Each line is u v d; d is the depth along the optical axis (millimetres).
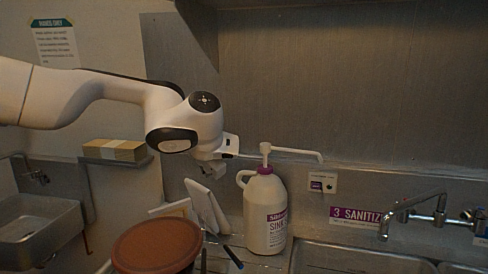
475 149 933
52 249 1223
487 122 903
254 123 1092
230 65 1048
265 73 1024
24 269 1142
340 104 993
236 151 742
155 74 1134
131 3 1075
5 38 1262
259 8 965
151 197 1332
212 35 970
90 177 1387
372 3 882
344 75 962
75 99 523
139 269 655
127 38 1121
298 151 911
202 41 894
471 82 881
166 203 1246
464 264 952
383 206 1032
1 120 481
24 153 1330
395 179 993
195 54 1068
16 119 483
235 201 1183
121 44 1135
